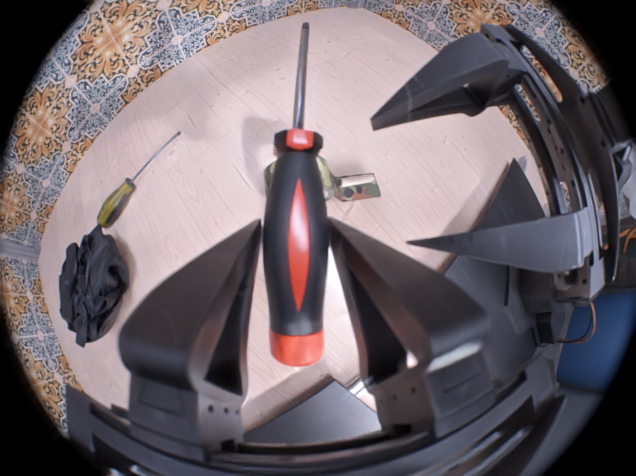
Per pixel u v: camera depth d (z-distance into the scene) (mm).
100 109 223
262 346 247
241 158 286
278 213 84
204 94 302
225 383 59
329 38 358
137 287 238
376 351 67
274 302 86
